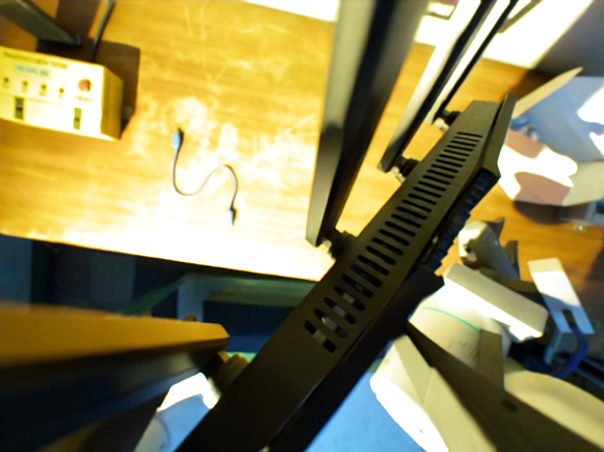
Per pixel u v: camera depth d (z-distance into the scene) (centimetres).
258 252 44.9
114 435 5.2
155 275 121.6
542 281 22.2
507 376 18.8
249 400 6.3
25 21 33.2
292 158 43.1
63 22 38.5
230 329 101.2
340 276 8.4
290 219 44.5
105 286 121.2
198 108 41.2
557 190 35.8
